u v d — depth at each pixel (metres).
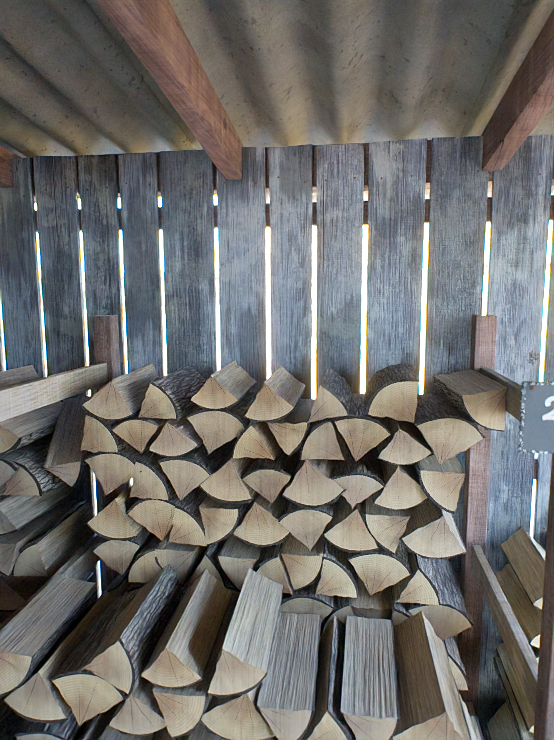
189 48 1.138
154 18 0.940
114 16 0.886
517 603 1.495
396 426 1.387
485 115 1.581
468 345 1.653
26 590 1.600
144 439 1.436
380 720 1.043
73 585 1.429
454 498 1.338
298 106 1.544
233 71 1.390
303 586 1.436
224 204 1.698
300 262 1.690
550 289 1.599
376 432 1.352
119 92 1.489
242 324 1.742
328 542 1.498
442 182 1.599
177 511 1.445
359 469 1.393
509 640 1.247
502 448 1.682
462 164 1.585
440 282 1.639
